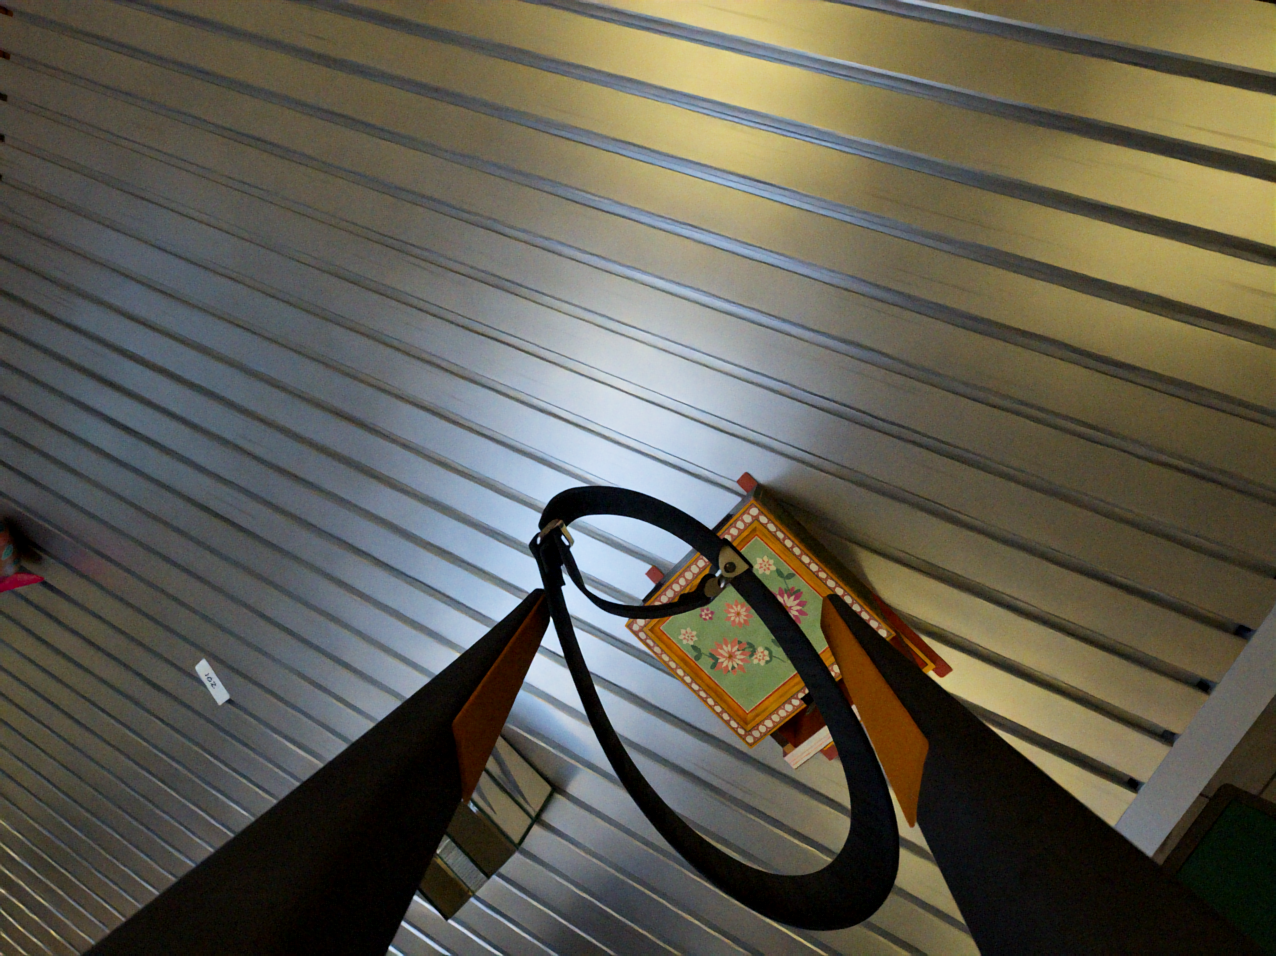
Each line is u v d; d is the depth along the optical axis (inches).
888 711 3.71
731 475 15.58
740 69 14.06
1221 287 11.96
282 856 2.37
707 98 14.39
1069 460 13.21
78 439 23.63
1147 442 12.72
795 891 4.63
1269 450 12.12
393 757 3.02
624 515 6.19
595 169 15.47
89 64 20.21
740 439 15.37
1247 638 12.86
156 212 20.28
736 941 17.82
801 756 13.10
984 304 13.26
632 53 14.76
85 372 22.85
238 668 22.42
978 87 12.70
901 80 13.22
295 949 2.08
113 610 24.16
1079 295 12.70
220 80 19.23
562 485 17.12
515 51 15.78
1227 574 12.64
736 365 15.16
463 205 16.76
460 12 15.95
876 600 14.81
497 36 15.74
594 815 18.57
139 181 20.31
